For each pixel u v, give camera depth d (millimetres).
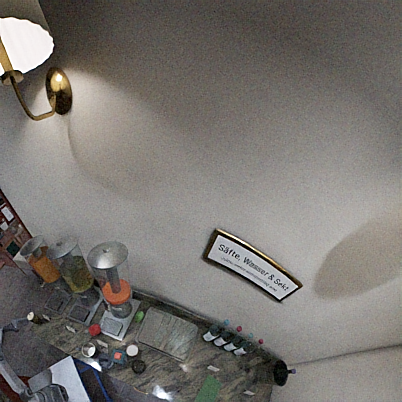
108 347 961
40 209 481
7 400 866
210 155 151
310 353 558
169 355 921
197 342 957
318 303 309
